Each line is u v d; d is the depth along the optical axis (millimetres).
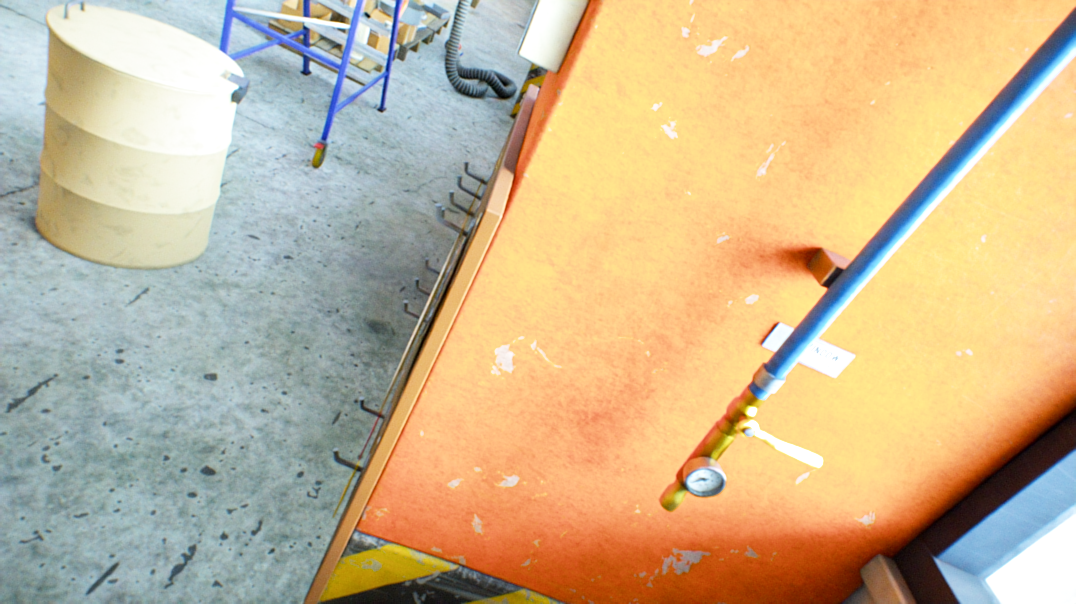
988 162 722
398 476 1004
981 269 784
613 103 706
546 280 819
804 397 889
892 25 660
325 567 926
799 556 1040
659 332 850
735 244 782
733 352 859
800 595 1083
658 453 955
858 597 1070
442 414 939
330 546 908
